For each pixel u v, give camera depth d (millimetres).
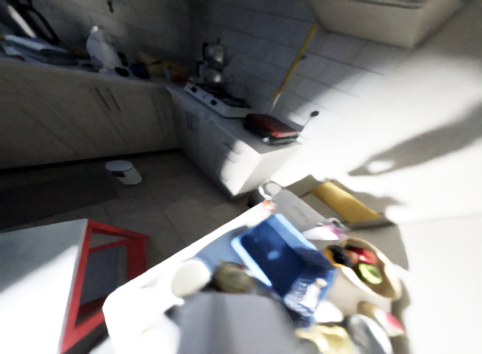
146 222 984
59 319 261
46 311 263
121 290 277
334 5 399
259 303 123
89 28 852
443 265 450
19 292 269
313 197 1081
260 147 669
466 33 391
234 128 746
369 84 572
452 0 344
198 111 795
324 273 359
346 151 756
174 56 1191
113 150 1166
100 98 829
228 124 762
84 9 791
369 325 339
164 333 105
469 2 370
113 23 883
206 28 994
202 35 1050
